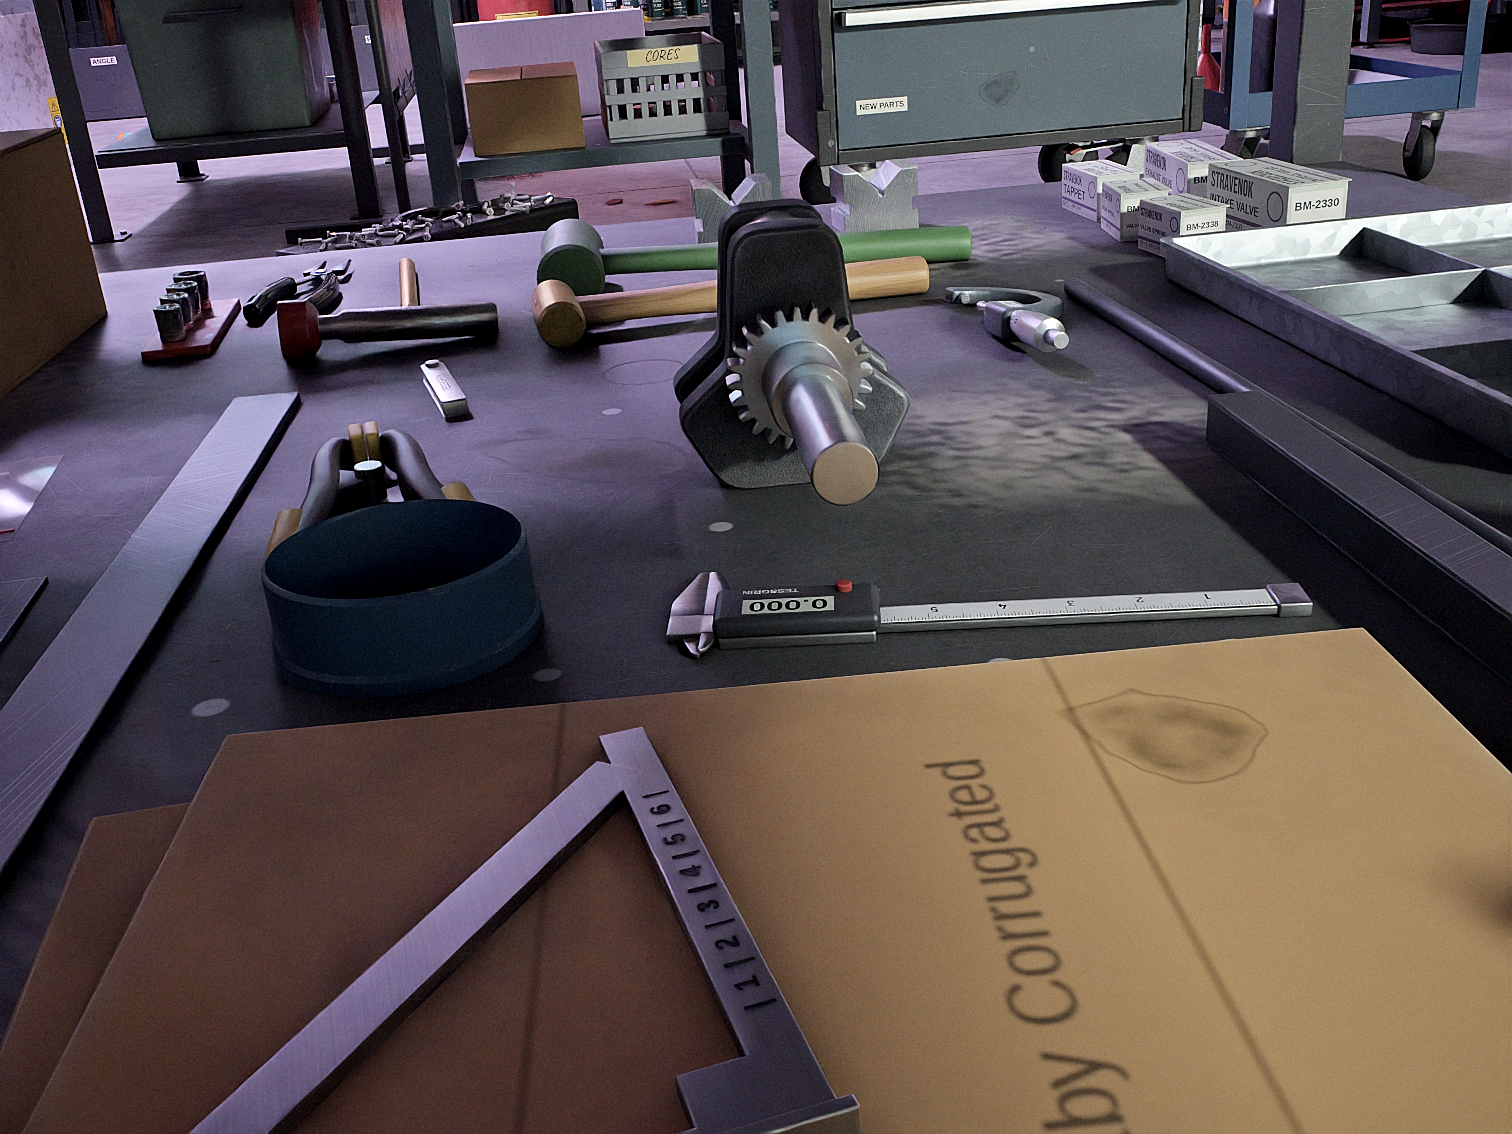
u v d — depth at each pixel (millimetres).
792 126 2755
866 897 379
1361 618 536
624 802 427
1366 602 547
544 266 1028
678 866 389
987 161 3310
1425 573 527
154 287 1226
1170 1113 306
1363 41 4842
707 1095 313
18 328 977
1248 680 468
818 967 356
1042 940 359
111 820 454
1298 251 1020
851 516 660
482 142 2526
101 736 520
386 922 384
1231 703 456
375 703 529
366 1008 346
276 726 518
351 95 3090
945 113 2455
